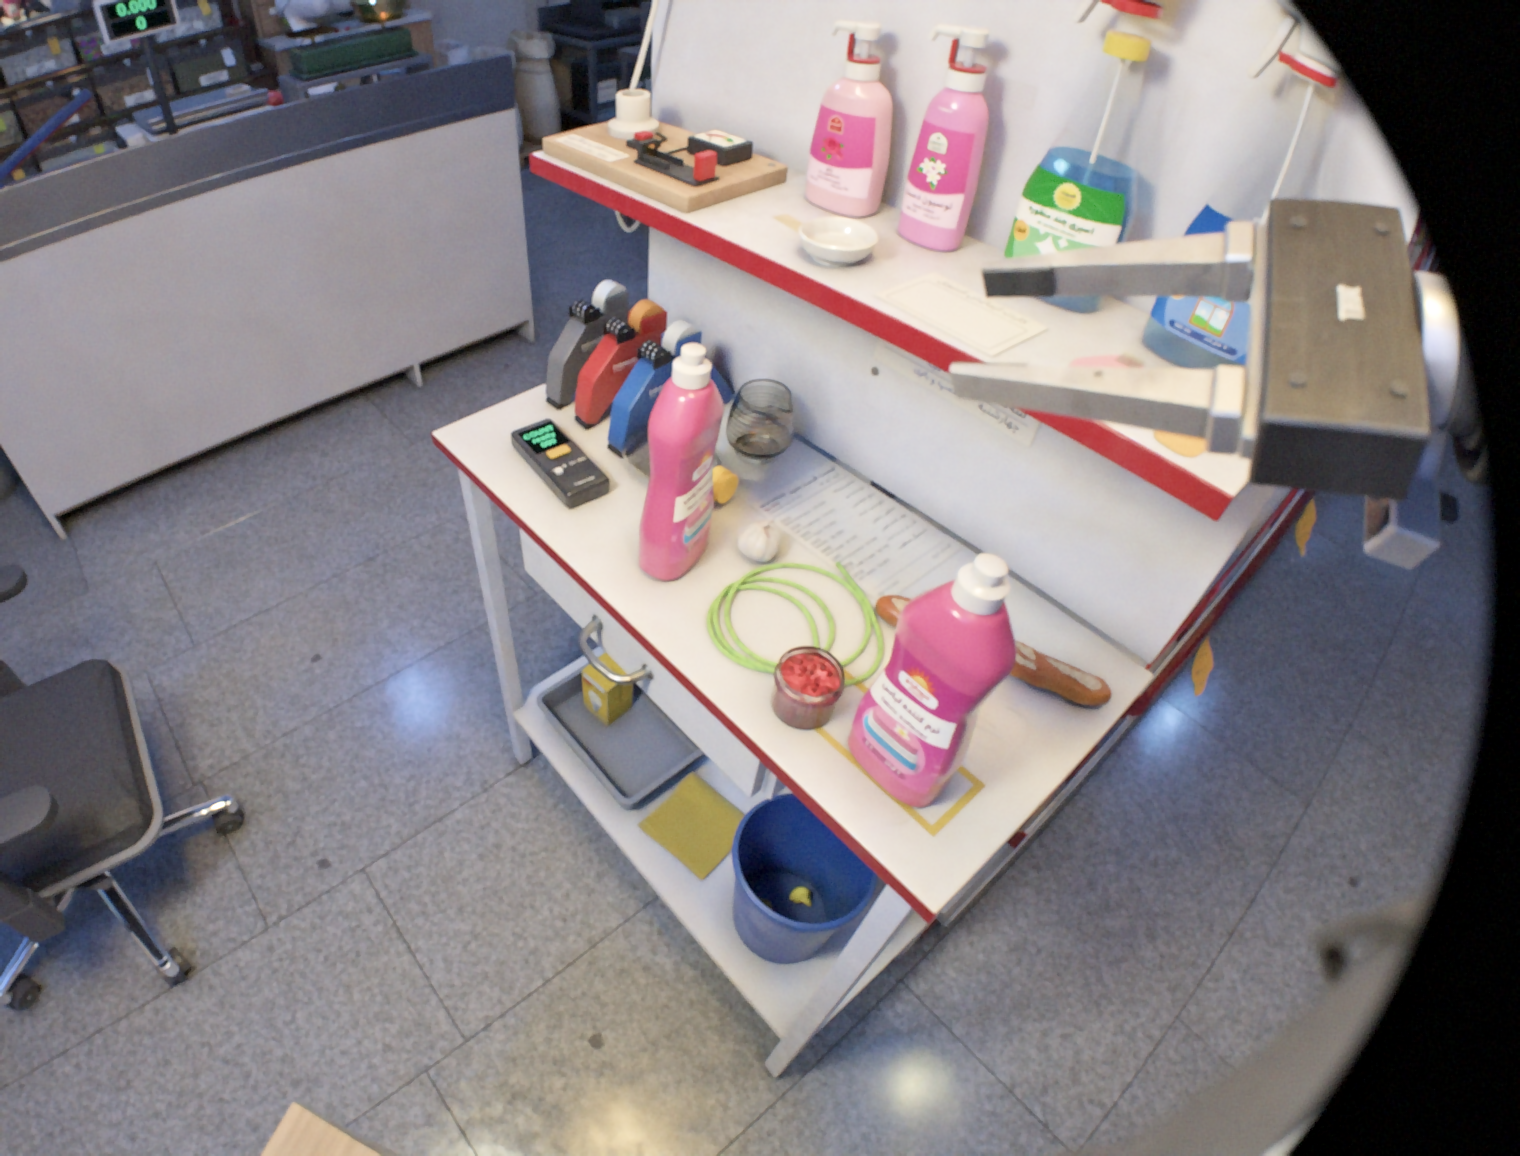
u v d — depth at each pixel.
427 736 1.807
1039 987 1.373
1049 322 0.620
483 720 1.833
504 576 2.156
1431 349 0.222
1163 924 1.432
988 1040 1.317
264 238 2.193
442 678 1.921
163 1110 1.267
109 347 2.096
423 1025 1.378
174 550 2.274
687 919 1.289
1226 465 0.489
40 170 3.046
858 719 0.699
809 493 0.992
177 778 1.743
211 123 2.055
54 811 1.015
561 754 1.514
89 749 1.294
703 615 0.858
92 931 1.494
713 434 0.789
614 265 3.472
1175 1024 1.300
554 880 1.564
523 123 4.457
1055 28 0.579
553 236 3.713
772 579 0.886
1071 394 0.307
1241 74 0.484
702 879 1.334
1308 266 0.262
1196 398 0.274
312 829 1.653
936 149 0.657
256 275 2.242
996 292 0.363
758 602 0.869
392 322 2.612
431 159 2.359
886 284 0.667
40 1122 1.237
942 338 0.602
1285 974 1.332
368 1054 1.343
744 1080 1.299
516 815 1.664
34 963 1.444
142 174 1.893
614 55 4.843
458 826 1.651
